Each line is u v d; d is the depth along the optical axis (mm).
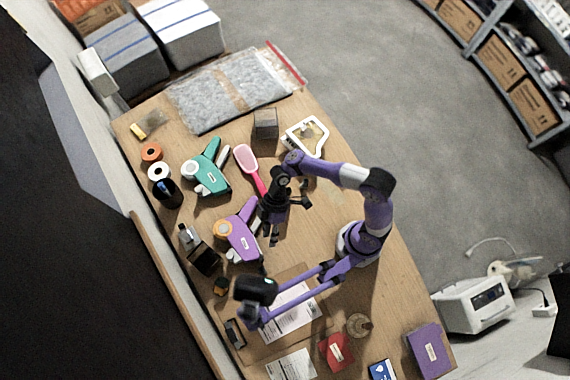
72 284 349
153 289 656
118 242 571
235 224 961
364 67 1520
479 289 1335
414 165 1660
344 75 1547
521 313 1399
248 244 972
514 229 1685
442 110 1550
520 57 972
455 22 1165
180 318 747
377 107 1589
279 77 866
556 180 1560
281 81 870
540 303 1357
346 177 572
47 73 597
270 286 606
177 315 735
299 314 1039
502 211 1669
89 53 804
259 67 823
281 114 909
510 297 1328
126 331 442
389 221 675
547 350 910
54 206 371
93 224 483
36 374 237
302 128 828
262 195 951
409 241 1762
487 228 1704
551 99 1024
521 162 1570
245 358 1076
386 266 999
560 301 715
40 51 515
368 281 1012
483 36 1073
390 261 995
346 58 1511
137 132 926
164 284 754
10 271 246
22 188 302
